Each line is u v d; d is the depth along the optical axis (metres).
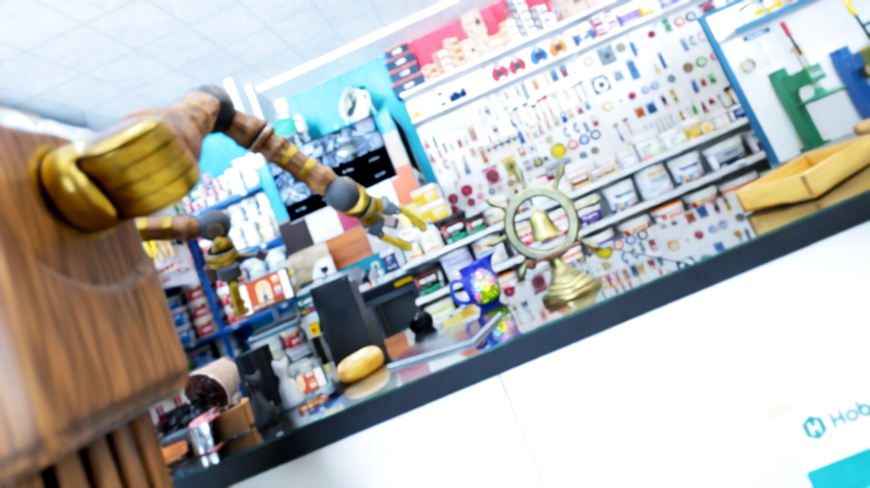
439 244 4.273
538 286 1.271
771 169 4.139
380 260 5.484
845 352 0.794
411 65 6.406
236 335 6.295
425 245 4.293
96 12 3.981
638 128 6.374
